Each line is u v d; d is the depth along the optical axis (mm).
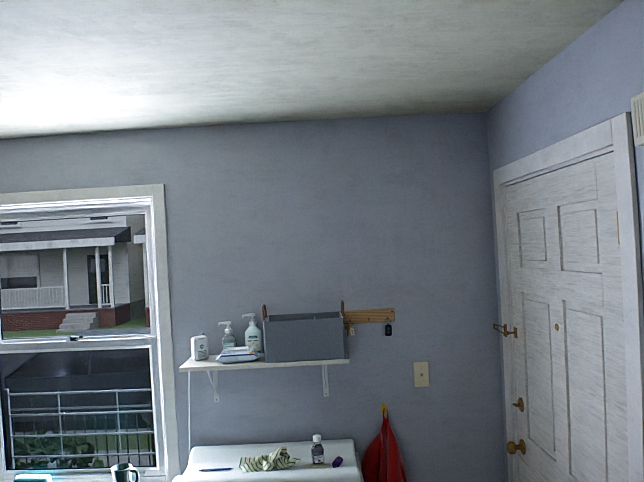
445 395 2409
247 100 2056
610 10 1361
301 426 2400
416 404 2407
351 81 1889
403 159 2425
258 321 2407
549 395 1909
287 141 2422
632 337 1335
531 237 2012
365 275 2415
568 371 1764
